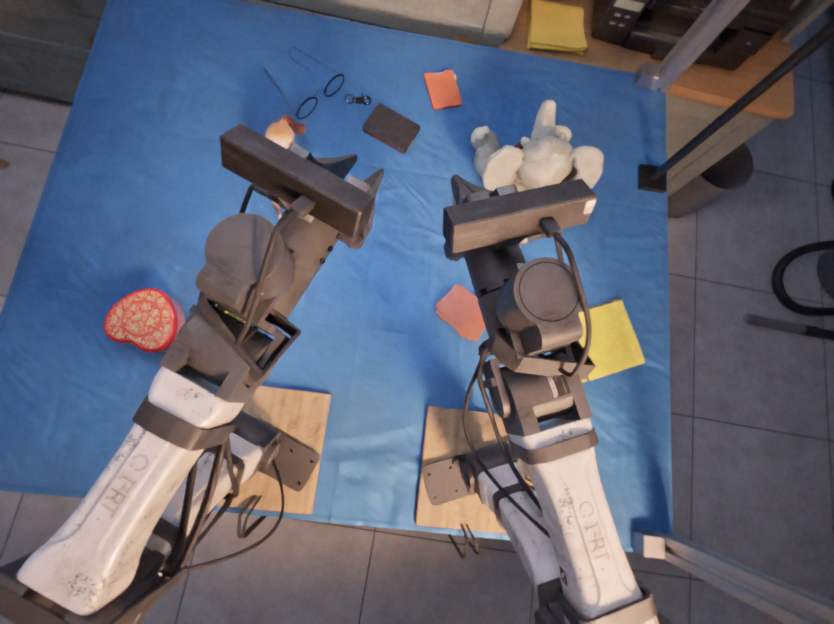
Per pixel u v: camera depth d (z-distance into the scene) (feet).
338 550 4.934
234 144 1.062
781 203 6.547
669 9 3.350
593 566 1.165
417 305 2.772
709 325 5.996
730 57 3.657
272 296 1.160
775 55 3.890
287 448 2.443
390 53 3.156
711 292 6.108
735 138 4.219
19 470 2.352
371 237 2.839
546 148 2.392
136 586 1.227
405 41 3.191
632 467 2.688
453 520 2.480
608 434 2.718
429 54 3.188
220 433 1.249
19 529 4.668
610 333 2.847
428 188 2.956
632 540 2.595
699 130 4.230
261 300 1.153
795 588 1.809
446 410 2.609
